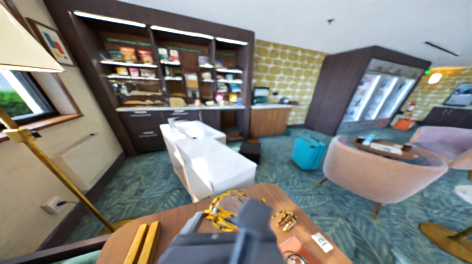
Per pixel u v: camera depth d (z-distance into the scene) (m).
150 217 0.460
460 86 3.822
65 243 0.889
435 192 1.486
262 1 1.308
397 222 1.122
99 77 1.423
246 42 1.804
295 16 1.552
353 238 0.986
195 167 0.710
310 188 1.474
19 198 0.727
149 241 0.364
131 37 1.701
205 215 0.220
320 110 3.316
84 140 1.166
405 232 1.043
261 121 2.602
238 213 0.098
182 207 0.502
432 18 1.486
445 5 1.264
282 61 2.678
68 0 1.125
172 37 1.723
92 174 1.140
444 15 1.422
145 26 1.426
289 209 0.511
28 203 0.760
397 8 1.336
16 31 0.386
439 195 1.443
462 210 1.265
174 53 1.679
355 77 2.539
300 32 1.977
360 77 2.526
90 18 1.294
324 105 3.198
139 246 0.355
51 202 0.842
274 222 0.459
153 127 1.910
